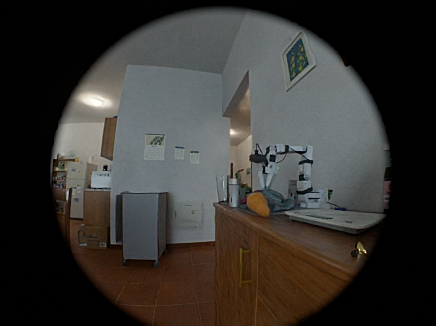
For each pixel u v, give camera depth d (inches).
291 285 8.89
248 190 219.35
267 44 42.65
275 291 10.49
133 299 40.31
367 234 8.49
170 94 94.55
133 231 63.64
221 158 98.88
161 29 65.81
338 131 22.23
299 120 31.15
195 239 90.14
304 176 22.36
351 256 5.95
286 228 11.84
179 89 96.30
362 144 18.41
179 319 34.49
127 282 49.25
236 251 20.15
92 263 58.10
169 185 89.46
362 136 18.34
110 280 48.35
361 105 17.96
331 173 23.63
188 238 89.21
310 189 21.99
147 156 87.74
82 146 167.48
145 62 89.24
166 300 42.17
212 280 54.86
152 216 65.30
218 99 102.32
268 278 11.62
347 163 20.81
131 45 73.34
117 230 64.85
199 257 75.21
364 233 8.82
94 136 172.27
